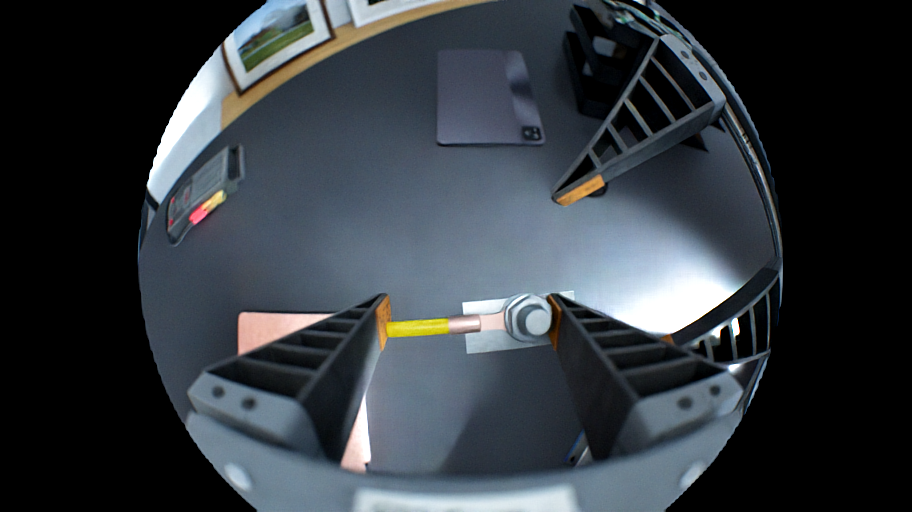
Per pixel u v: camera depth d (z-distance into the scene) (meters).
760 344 0.074
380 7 0.697
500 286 0.413
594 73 0.406
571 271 0.419
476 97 0.498
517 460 0.346
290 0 0.464
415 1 0.734
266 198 0.449
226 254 0.420
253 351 0.079
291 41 0.617
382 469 0.339
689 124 0.088
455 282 0.414
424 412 0.365
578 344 0.100
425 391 0.373
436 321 0.134
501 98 0.498
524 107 0.493
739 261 0.428
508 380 0.378
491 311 0.148
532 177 0.460
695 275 0.419
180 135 0.598
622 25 0.285
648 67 0.092
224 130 0.503
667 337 0.108
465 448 0.351
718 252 0.432
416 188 0.452
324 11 0.588
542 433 0.357
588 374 0.088
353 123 0.490
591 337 0.093
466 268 0.419
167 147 0.559
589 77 0.536
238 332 0.367
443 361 0.384
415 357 0.385
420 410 0.366
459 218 0.439
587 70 0.544
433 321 0.134
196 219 0.421
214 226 0.435
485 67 0.524
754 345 0.070
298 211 0.441
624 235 0.436
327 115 0.497
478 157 0.469
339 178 0.457
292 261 0.419
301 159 0.469
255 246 0.425
